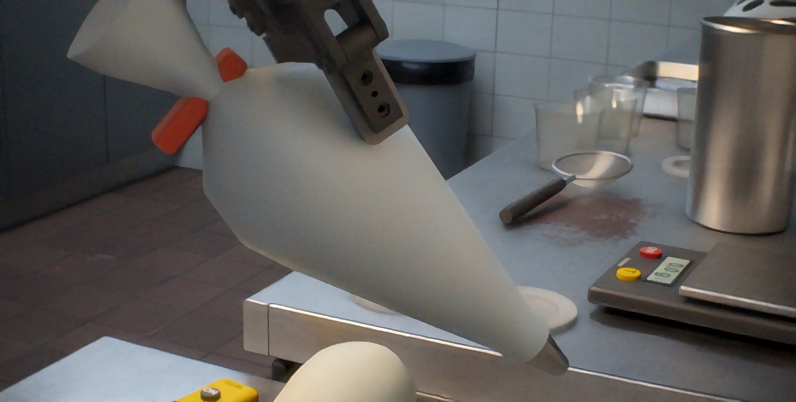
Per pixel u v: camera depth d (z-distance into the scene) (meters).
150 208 4.007
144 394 0.757
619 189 1.125
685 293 0.766
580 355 0.727
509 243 0.947
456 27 3.900
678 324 0.782
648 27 3.607
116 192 4.189
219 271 3.401
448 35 3.921
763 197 0.977
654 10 3.584
